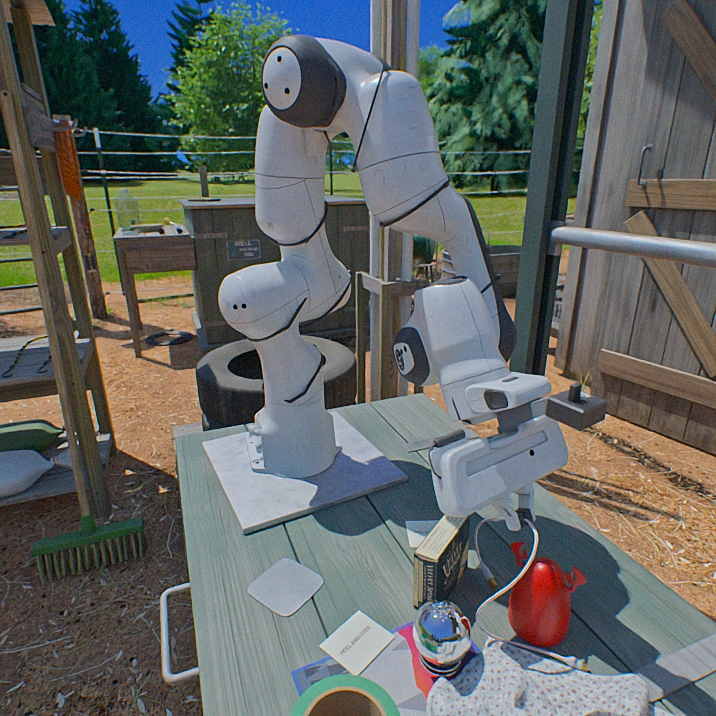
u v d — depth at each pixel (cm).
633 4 219.9
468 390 58.7
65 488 167.5
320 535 79.1
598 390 245.9
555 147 113.8
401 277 206.1
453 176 2457.3
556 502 86.5
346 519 82.8
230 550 76.2
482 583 69.5
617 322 230.9
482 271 69.5
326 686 50.7
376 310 217.2
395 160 61.4
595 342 262.8
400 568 72.3
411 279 202.3
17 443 183.2
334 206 340.5
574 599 66.8
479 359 59.3
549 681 55.3
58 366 140.1
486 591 68.2
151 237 307.8
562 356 286.2
